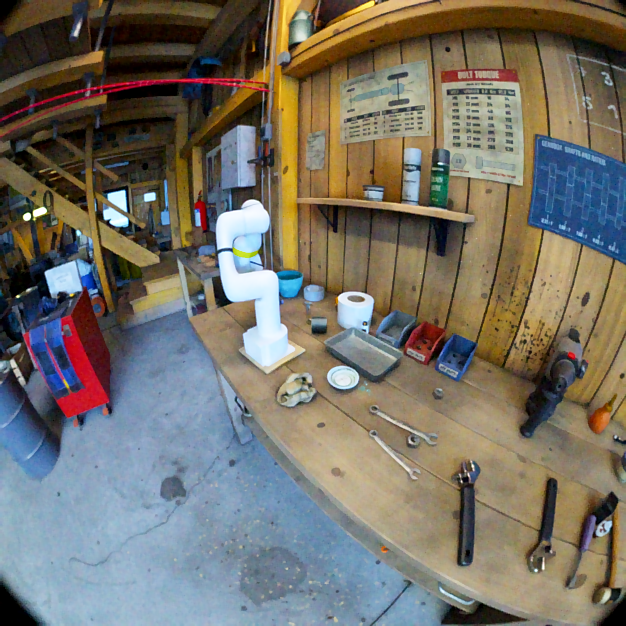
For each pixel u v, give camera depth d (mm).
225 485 1058
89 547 394
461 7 286
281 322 1043
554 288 524
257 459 1248
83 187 2053
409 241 919
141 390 1621
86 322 1283
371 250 1076
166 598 369
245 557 696
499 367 724
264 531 842
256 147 1537
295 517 931
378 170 920
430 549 261
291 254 1452
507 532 235
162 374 1844
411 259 935
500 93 444
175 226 4111
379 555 577
